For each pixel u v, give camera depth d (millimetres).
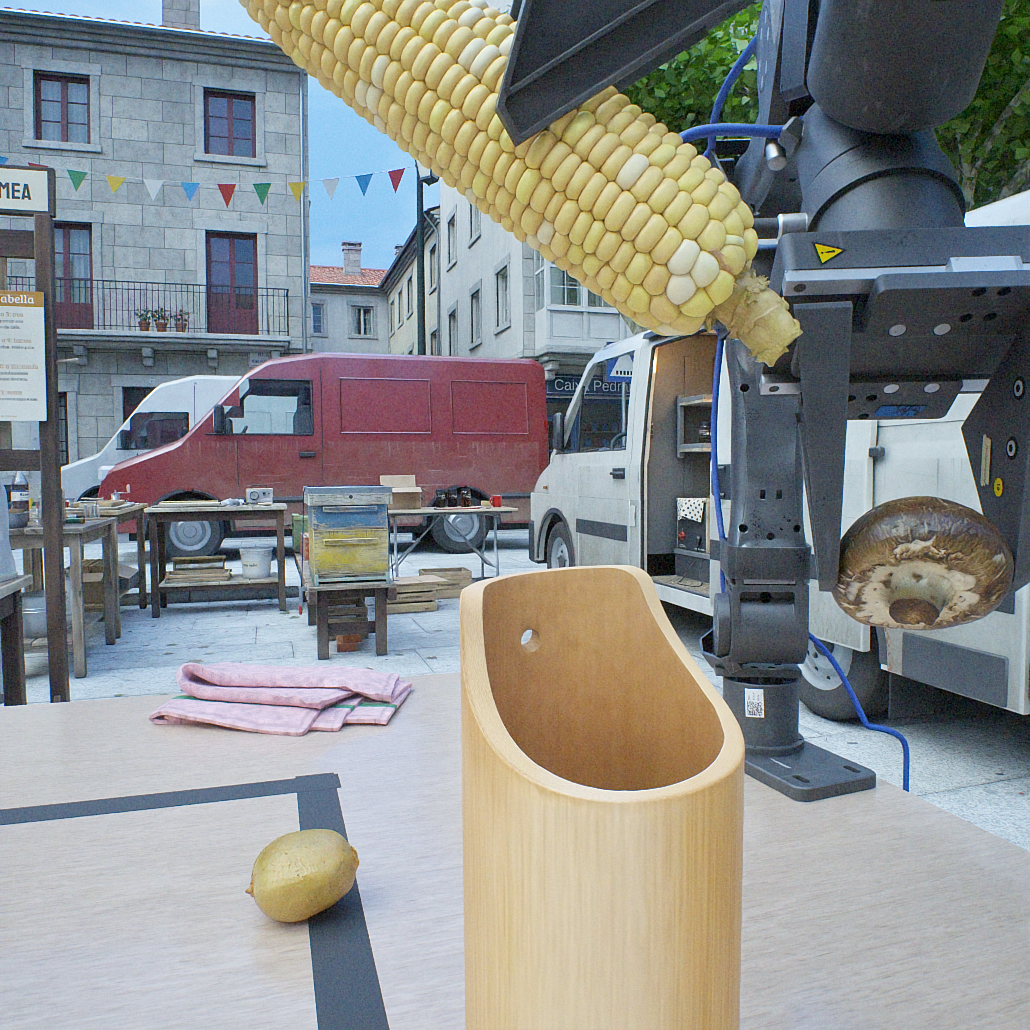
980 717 3332
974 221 2630
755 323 216
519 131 197
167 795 587
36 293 2587
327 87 227
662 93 9906
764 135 353
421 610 6028
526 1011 201
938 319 272
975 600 274
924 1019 338
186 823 541
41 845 506
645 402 4839
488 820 208
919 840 505
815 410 274
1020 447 273
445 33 202
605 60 195
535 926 199
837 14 277
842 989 360
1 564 2698
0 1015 343
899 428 2867
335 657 4568
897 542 271
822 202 315
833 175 314
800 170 347
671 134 207
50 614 2657
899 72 276
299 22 215
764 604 618
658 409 4910
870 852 491
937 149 307
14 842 510
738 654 624
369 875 470
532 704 261
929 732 3155
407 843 512
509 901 203
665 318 213
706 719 243
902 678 2954
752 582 612
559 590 263
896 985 361
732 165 590
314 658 4545
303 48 218
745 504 615
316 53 217
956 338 283
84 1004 351
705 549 4652
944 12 257
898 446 2868
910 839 507
